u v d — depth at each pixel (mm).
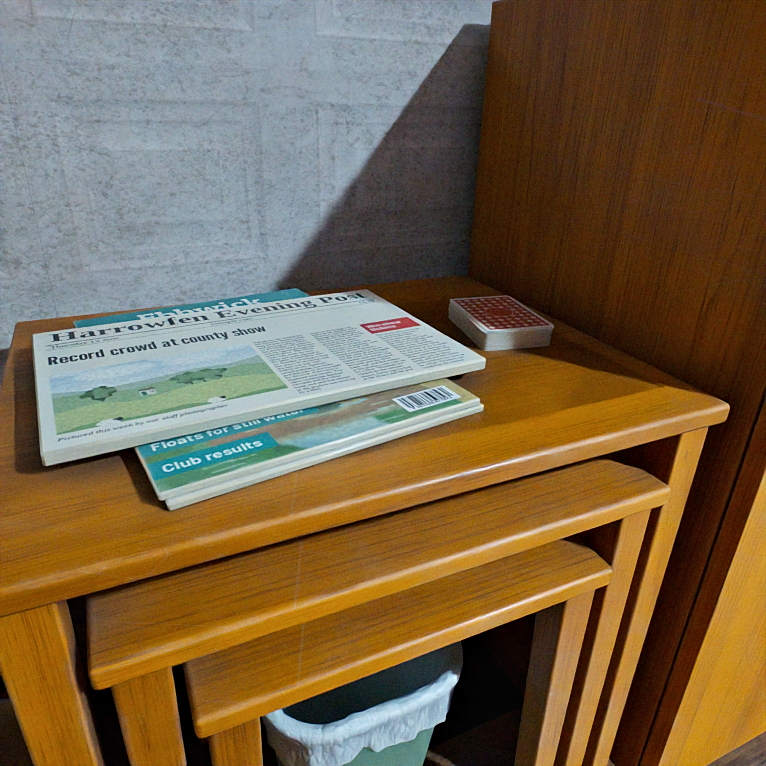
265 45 577
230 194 618
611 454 471
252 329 480
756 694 620
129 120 555
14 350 477
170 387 384
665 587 538
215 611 319
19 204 545
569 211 571
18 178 537
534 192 612
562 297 600
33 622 272
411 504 332
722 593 489
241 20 560
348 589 337
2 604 255
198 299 649
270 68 586
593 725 582
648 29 463
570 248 578
